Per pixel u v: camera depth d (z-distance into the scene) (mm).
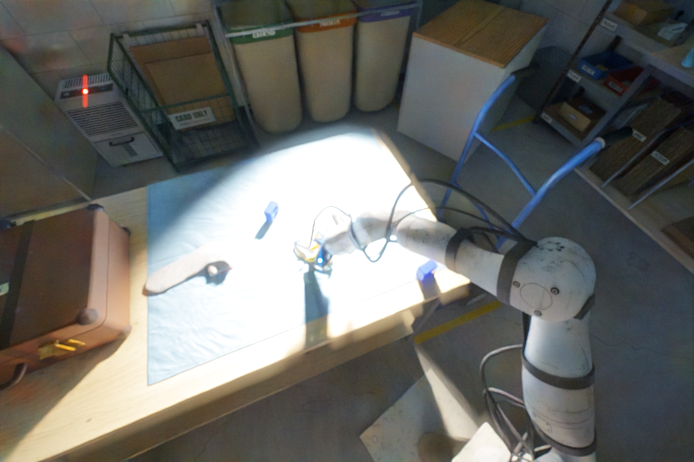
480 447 787
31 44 1774
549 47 2598
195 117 1956
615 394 1447
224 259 840
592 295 416
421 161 2331
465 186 2189
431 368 1498
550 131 2558
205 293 822
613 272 1811
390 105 2740
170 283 829
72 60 1900
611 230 1984
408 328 1396
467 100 1951
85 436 643
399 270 868
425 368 1498
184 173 2233
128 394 686
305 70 2098
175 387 694
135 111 1796
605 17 1916
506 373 1489
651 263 1849
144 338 755
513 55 1742
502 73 1711
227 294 821
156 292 817
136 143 2125
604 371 1502
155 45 1958
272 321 781
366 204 1003
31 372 704
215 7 1873
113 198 1009
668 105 1600
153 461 1285
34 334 617
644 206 1900
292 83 2092
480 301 1698
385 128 2552
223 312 793
